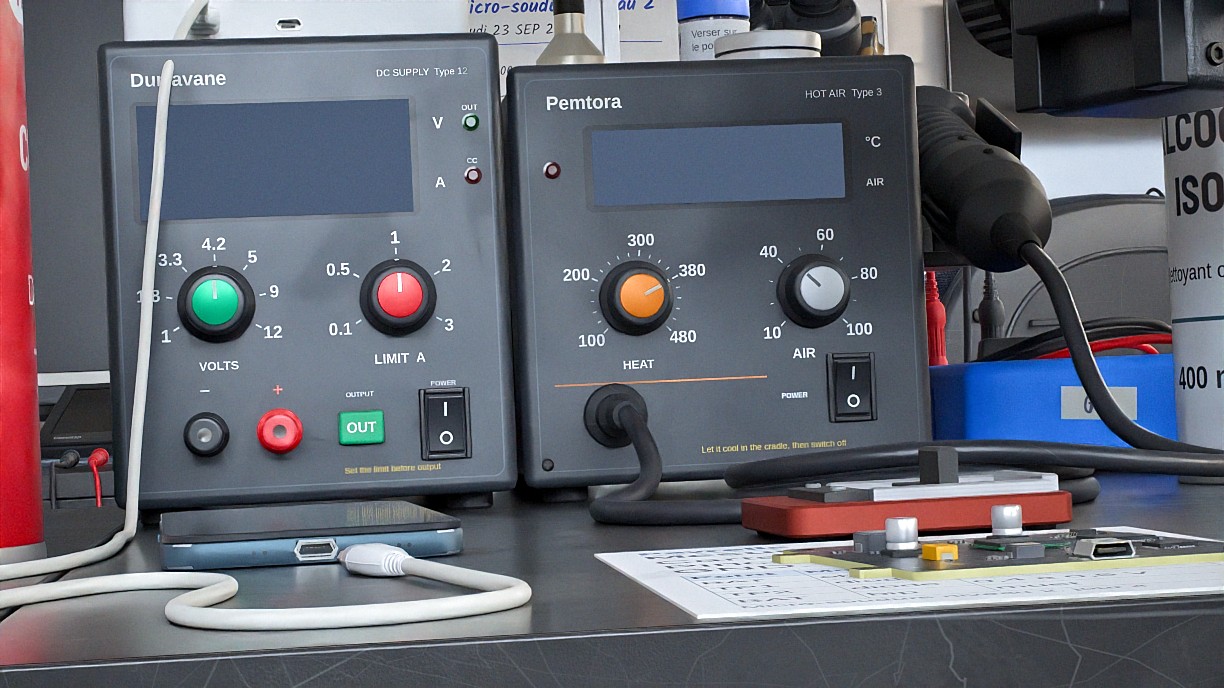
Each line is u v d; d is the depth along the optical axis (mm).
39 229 4269
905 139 844
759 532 608
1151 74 608
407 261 807
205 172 802
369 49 810
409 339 809
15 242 607
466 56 815
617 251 831
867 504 564
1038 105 646
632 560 524
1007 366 885
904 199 843
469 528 702
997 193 848
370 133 809
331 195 807
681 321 833
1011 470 668
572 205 830
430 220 811
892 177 843
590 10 5419
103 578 507
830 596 412
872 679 382
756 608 395
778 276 837
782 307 834
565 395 828
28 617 453
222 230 802
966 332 1097
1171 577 419
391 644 372
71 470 1811
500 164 816
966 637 384
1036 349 911
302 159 806
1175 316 781
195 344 800
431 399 804
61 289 4271
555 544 605
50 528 831
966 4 686
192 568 564
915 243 844
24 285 611
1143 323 911
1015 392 884
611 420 800
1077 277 1622
